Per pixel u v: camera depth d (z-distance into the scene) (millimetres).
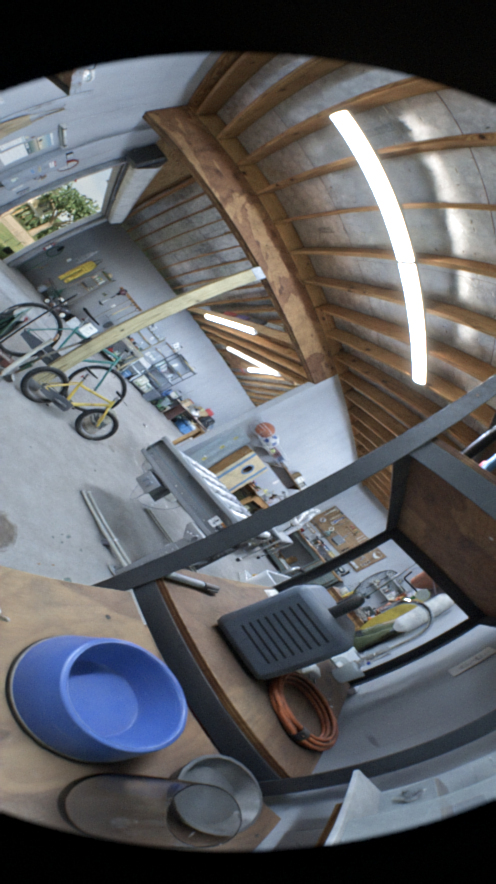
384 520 5807
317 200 1349
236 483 4124
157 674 193
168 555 389
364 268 1747
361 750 180
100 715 125
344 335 2842
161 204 4001
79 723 86
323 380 3579
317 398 3784
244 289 5910
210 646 302
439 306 1347
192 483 1721
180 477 1761
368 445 4558
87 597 269
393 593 4575
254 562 4539
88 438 2636
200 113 636
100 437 2685
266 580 879
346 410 4200
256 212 1720
